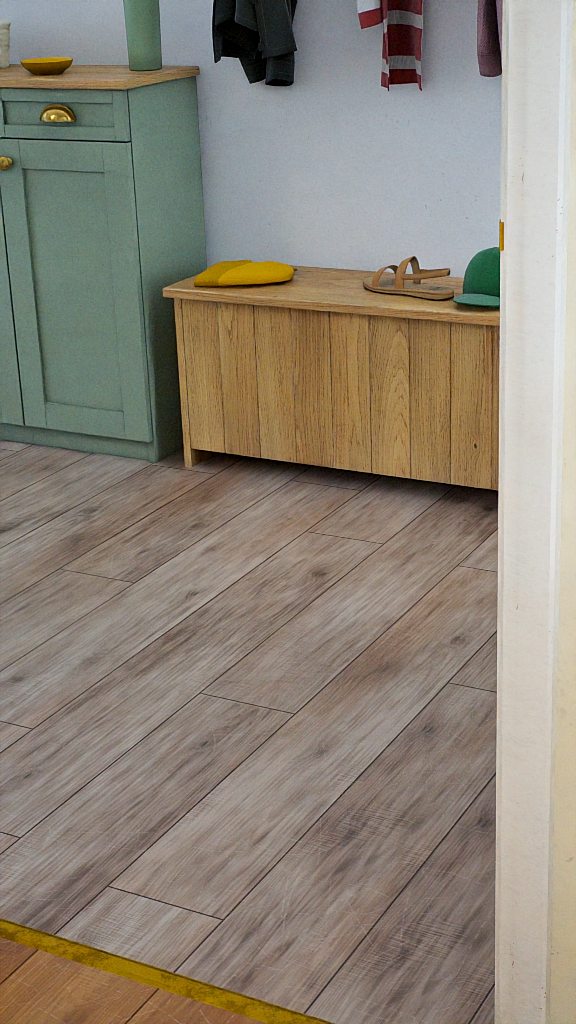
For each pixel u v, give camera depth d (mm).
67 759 2616
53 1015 2006
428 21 3625
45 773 2576
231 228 4054
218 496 3769
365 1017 1978
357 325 3615
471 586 3212
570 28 1366
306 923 2166
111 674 2903
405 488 3769
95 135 3751
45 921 2195
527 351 1470
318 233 3940
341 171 3854
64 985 2061
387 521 3571
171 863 2316
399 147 3761
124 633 3068
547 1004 1722
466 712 2712
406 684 2819
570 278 1446
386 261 3876
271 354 3751
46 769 2588
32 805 2484
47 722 2739
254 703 2774
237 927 2164
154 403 3972
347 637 3011
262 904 2211
